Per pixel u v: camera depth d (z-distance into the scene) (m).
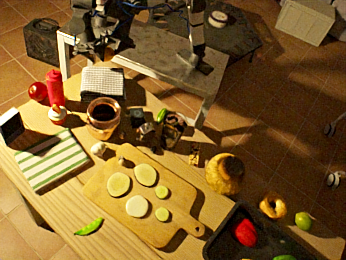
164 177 0.988
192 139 1.148
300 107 2.736
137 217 0.869
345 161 2.404
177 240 0.870
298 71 3.130
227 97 2.586
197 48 1.385
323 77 3.176
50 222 0.810
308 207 2.016
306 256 0.890
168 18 2.745
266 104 2.647
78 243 0.792
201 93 1.407
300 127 2.554
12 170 0.881
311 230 0.996
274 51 3.276
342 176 2.284
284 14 3.487
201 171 1.060
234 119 2.428
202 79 1.431
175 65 1.452
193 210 0.950
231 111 2.481
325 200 2.089
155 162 1.019
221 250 0.878
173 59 1.479
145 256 0.815
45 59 2.309
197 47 1.380
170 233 0.863
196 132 1.177
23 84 2.131
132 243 0.831
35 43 2.199
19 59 2.286
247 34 2.889
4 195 1.570
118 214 0.863
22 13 2.676
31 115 1.035
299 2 3.376
